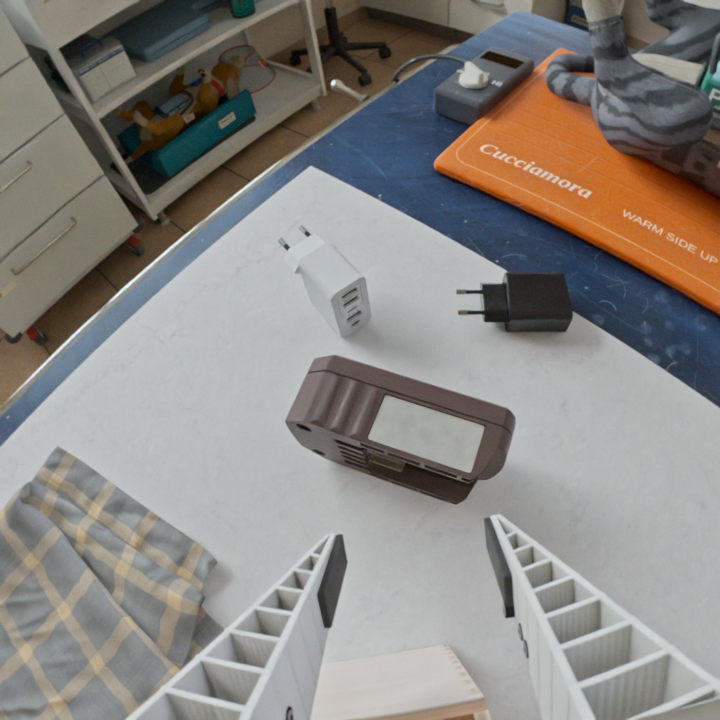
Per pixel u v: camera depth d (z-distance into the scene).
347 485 0.295
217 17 1.296
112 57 1.069
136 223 1.343
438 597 0.258
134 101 1.541
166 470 0.311
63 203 1.114
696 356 0.312
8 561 0.262
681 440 0.283
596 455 0.286
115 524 0.291
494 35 0.547
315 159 0.448
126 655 0.238
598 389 0.306
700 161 0.330
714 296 0.316
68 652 0.242
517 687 0.230
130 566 0.264
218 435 0.319
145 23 1.253
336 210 0.407
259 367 0.341
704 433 0.283
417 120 0.464
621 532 0.262
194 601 0.254
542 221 0.383
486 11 1.641
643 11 1.645
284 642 0.079
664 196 0.366
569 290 0.349
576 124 0.420
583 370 0.314
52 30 0.864
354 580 0.268
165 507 0.299
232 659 0.083
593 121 0.421
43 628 0.249
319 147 0.457
